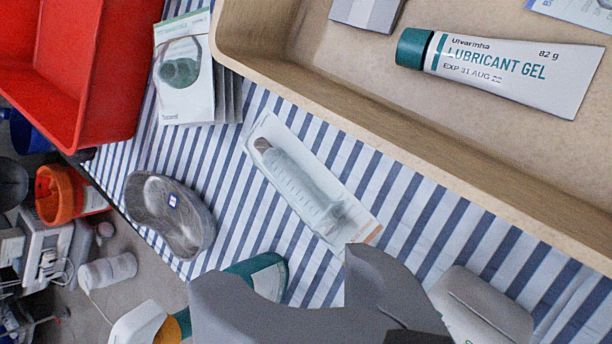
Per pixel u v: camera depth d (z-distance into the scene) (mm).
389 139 292
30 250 2057
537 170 322
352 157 425
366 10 390
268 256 476
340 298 446
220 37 391
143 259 2137
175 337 358
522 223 240
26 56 855
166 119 526
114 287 2337
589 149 302
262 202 506
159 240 643
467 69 325
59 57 800
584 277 312
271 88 348
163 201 624
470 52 321
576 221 256
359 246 230
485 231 352
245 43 415
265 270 450
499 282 348
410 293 170
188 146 585
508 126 333
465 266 364
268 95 488
